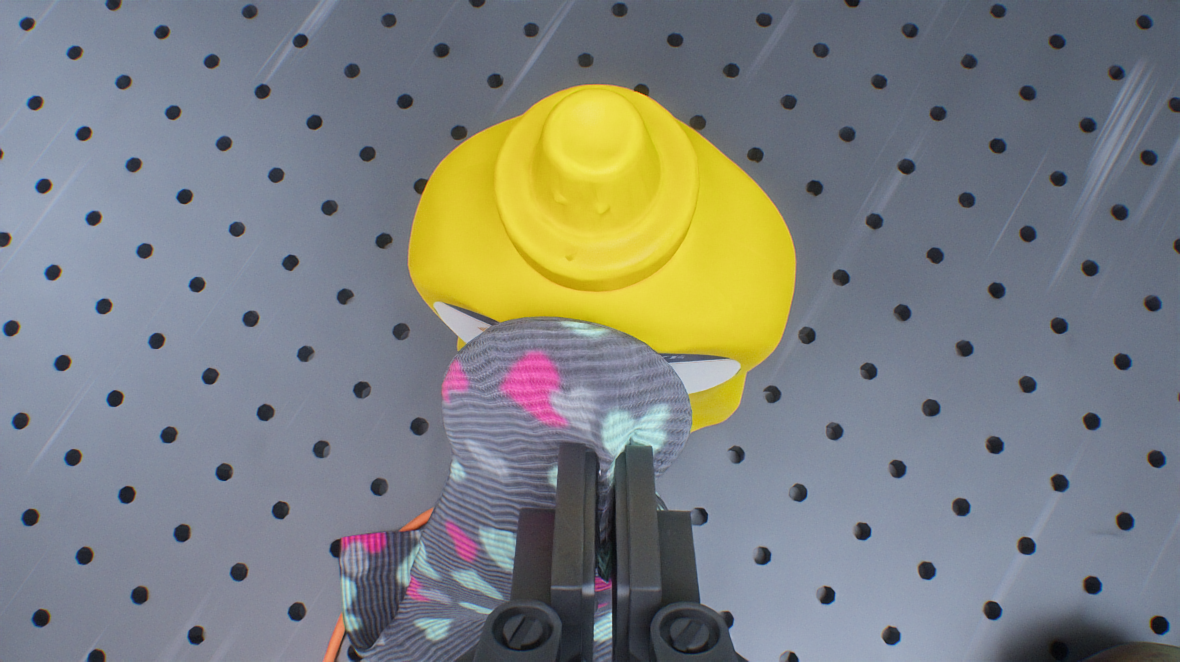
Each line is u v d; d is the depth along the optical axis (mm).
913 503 349
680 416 198
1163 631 339
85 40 399
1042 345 360
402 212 378
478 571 249
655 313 211
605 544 187
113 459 361
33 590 352
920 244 370
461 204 223
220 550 353
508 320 199
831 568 345
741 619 343
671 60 389
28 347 371
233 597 349
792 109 383
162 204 382
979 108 381
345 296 380
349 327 369
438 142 384
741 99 384
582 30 393
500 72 390
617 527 173
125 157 387
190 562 352
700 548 348
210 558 352
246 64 394
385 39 395
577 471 184
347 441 360
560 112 178
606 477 188
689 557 177
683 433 200
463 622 310
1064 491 349
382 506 355
